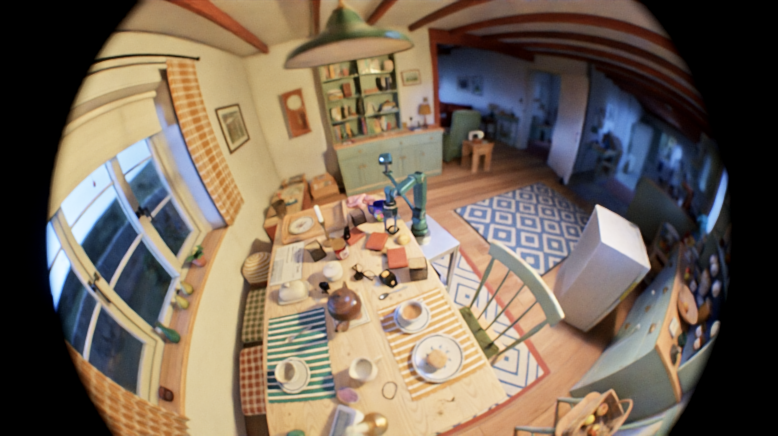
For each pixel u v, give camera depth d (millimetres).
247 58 1652
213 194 989
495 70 3768
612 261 763
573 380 861
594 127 2329
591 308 988
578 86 1860
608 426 268
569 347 1067
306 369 619
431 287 876
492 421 849
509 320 1380
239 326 1047
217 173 1041
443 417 475
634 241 713
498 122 4554
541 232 2053
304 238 1205
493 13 1188
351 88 2440
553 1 508
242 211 1551
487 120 4418
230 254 1218
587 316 1035
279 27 1193
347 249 1049
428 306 804
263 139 2411
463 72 4881
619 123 2555
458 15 1440
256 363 862
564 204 2411
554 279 1569
